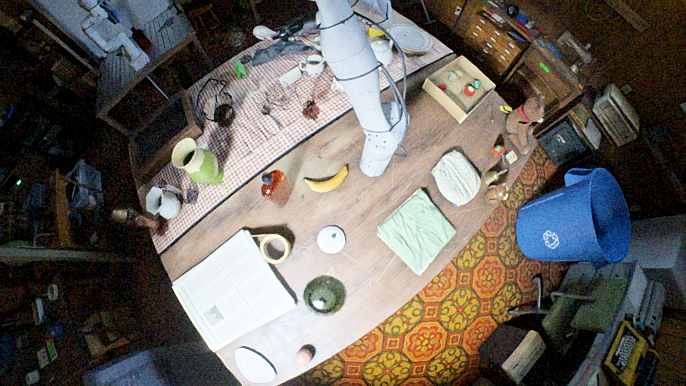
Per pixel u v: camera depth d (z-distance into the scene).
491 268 1.389
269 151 0.841
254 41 2.041
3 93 0.744
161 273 1.336
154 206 0.658
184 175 0.810
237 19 2.214
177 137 0.774
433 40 1.064
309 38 1.039
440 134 0.873
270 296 0.664
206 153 0.674
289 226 0.761
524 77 1.439
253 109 0.900
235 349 0.614
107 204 1.481
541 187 1.584
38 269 0.613
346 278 0.712
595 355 0.536
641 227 0.918
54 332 0.478
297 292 0.694
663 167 0.720
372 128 0.506
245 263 0.695
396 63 0.987
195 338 0.842
